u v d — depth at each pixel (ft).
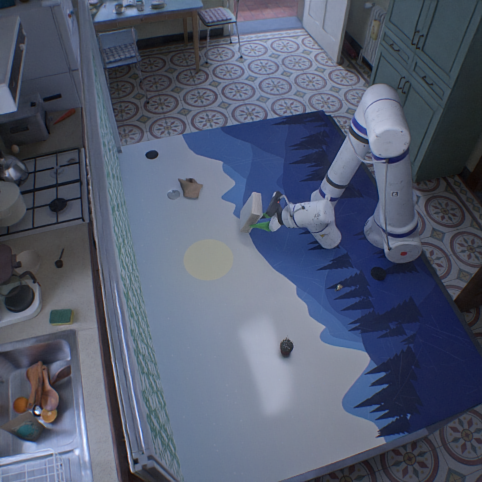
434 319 5.939
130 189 7.370
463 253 10.312
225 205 7.172
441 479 7.214
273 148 8.044
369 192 7.407
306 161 7.845
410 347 5.683
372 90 4.671
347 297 6.153
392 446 6.895
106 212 2.994
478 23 7.967
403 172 4.788
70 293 6.102
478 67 8.918
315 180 7.555
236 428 5.039
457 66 8.876
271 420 5.103
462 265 10.094
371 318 5.951
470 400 5.220
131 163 7.762
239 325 5.874
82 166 7.782
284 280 6.316
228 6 15.699
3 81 4.732
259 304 6.073
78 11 4.982
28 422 5.112
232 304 6.067
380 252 6.639
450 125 10.238
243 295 6.157
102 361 5.498
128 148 8.010
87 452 4.783
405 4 10.020
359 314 5.989
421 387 5.342
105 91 6.956
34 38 7.436
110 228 2.909
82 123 8.455
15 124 7.577
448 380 5.391
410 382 5.385
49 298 6.043
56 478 4.252
